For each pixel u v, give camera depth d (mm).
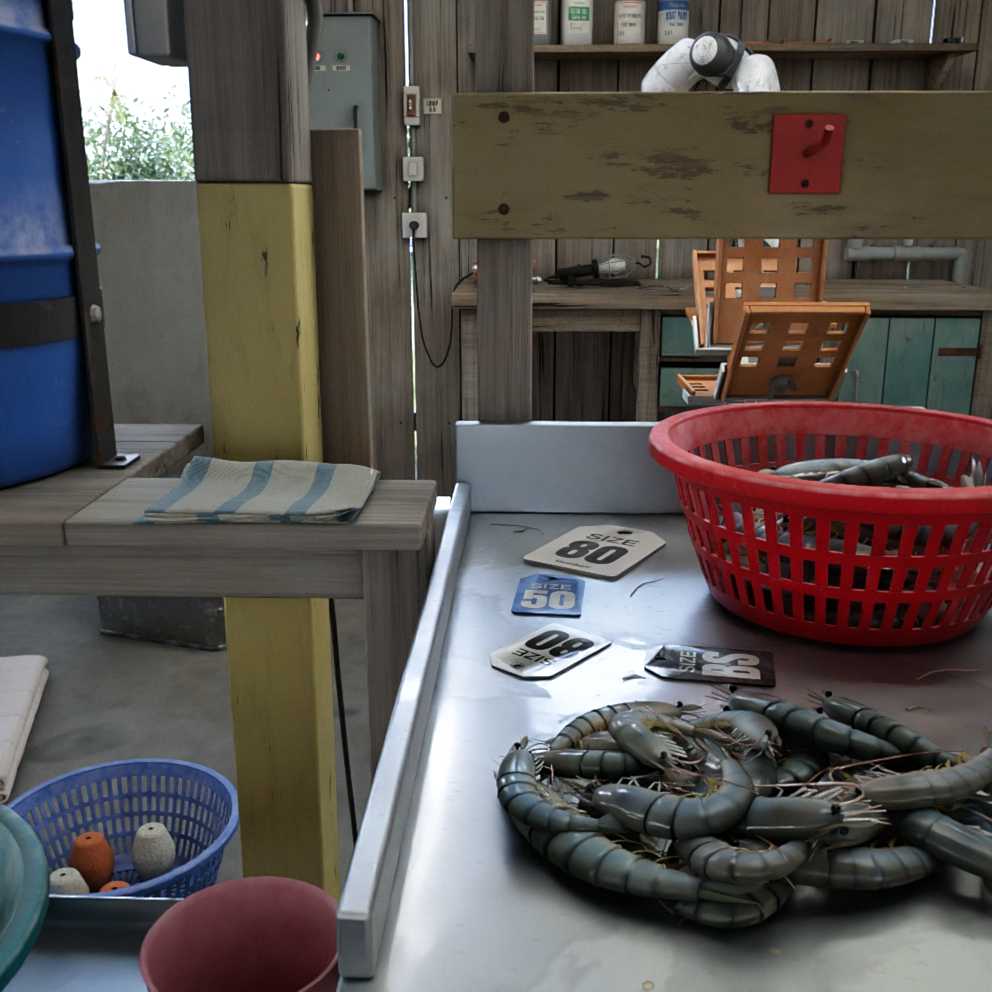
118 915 858
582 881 454
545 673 649
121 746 2259
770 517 659
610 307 3115
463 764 548
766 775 482
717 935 421
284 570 796
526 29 884
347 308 1069
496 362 962
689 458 686
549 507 982
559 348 3783
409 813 505
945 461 823
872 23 3454
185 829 1853
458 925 427
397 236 3695
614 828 459
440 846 479
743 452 858
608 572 820
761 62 2538
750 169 889
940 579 651
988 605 697
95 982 799
